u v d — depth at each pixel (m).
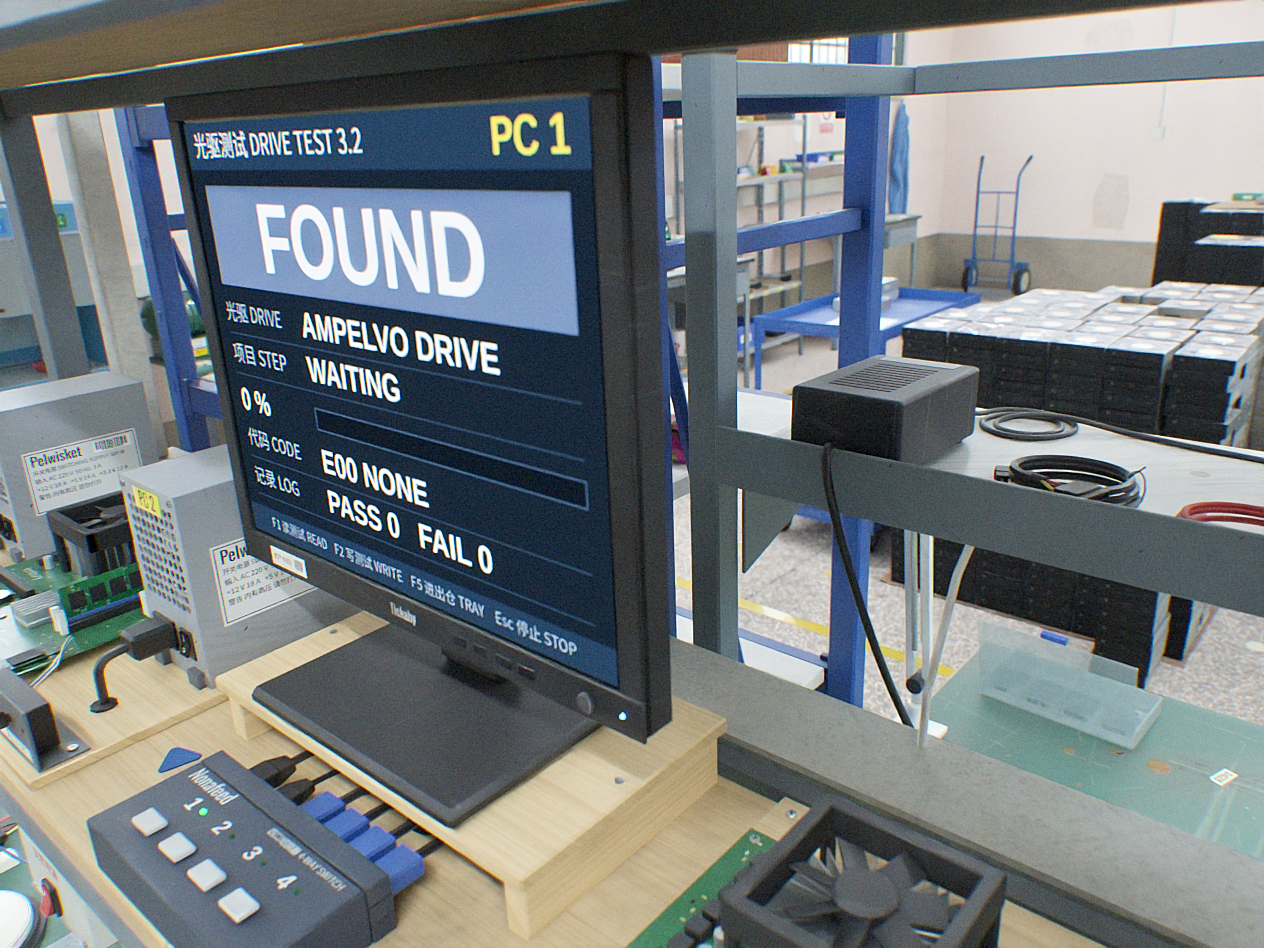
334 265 0.525
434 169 0.450
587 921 0.499
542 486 0.462
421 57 0.650
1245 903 0.533
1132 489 0.641
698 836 0.556
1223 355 2.554
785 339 6.378
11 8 0.308
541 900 0.488
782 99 1.052
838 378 0.747
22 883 1.033
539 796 0.524
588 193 0.393
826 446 0.691
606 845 0.522
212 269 0.615
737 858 0.510
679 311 5.932
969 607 3.149
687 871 0.530
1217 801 1.127
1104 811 0.606
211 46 0.722
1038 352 2.788
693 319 0.752
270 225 0.557
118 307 1.279
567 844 0.489
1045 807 0.612
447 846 0.556
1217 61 0.752
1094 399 2.726
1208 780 1.162
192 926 0.463
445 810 0.499
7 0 0.308
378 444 0.545
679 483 0.917
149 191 1.288
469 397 0.480
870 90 0.852
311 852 0.506
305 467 0.607
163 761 0.640
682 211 5.898
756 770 0.642
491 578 0.509
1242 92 7.037
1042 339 2.808
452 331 0.474
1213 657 2.810
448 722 0.572
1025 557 0.622
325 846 0.510
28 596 0.827
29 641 0.765
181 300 1.347
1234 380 2.585
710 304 0.738
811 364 6.320
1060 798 0.619
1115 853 0.572
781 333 6.419
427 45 0.643
